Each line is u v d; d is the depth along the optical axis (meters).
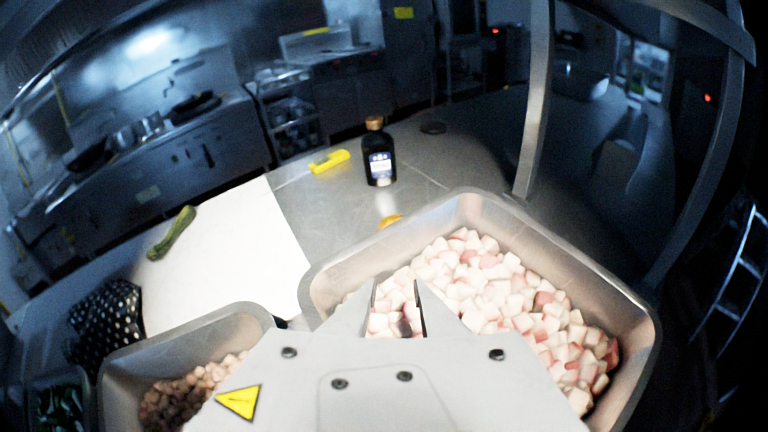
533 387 0.051
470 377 0.063
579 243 0.326
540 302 0.226
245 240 0.456
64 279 0.389
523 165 0.400
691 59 0.945
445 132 0.697
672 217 0.283
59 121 1.362
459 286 0.271
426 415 0.050
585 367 0.153
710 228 0.476
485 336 0.084
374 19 2.294
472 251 0.307
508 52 3.211
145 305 0.340
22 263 0.938
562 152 0.541
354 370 0.072
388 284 0.291
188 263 0.421
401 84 2.708
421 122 0.774
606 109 0.759
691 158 1.217
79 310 0.266
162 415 0.165
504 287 0.255
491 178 0.501
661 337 0.099
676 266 0.747
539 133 0.348
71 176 1.442
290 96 2.662
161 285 0.378
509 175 0.499
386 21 2.257
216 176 1.744
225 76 2.196
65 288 0.361
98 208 1.274
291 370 0.070
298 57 2.545
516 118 0.730
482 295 0.268
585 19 2.236
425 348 0.082
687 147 1.245
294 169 0.648
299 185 0.583
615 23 0.545
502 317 0.235
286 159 2.136
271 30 2.324
